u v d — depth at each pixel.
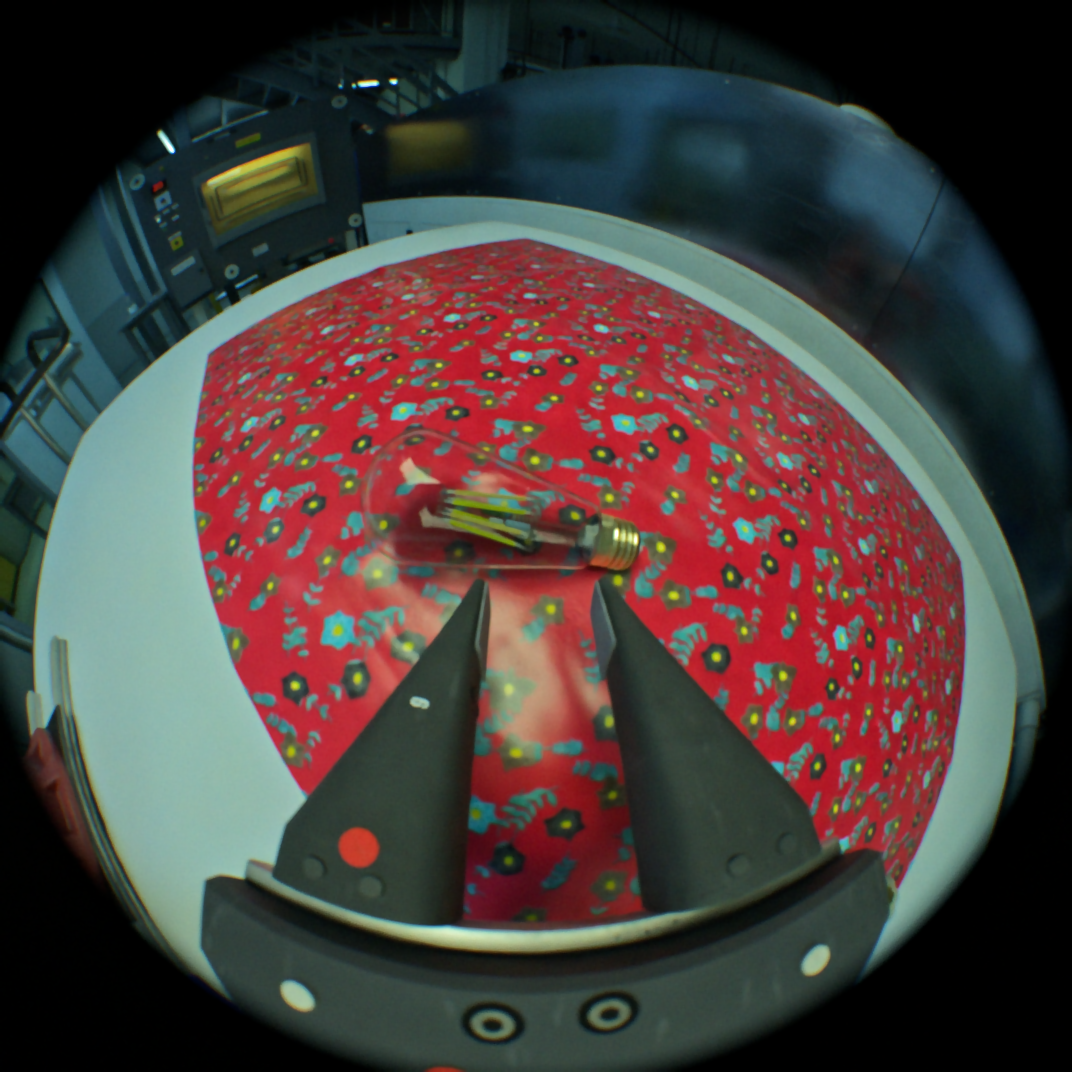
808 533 0.181
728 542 0.178
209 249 0.825
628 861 0.095
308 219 1.174
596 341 0.278
